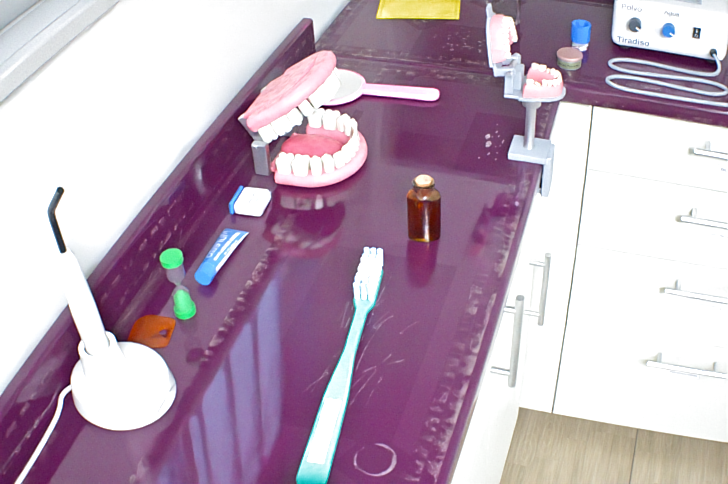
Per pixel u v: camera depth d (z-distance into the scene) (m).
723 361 1.652
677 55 1.438
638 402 1.799
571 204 1.537
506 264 1.037
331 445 0.827
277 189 1.175
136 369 0.879
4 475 0.798
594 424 1.944
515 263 1.051
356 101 1.345
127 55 0.976
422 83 1.380
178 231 1.105
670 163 1.417
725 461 1.826
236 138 1.228
